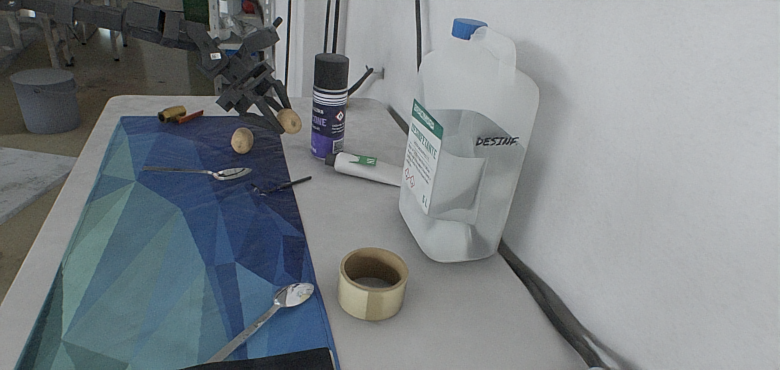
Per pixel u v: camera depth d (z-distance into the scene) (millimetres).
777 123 386
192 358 504
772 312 397
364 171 877
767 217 397
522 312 628
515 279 686
